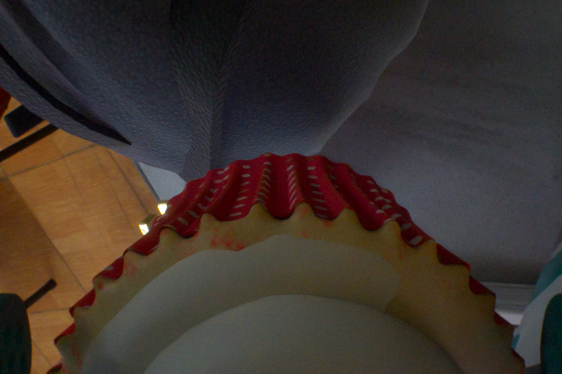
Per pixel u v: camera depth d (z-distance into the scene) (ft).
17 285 7.214
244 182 0.412
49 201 6.201
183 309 0.321
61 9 0.580
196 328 0.318
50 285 6.795
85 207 5.998
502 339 0.348
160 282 0.328
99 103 0.661
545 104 1.009
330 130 0.816
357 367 0.297
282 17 0.655
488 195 1.128
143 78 0.623
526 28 0.968
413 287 0.330
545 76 0.989
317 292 0.322
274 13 0.649
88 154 5.623
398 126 1.141
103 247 6.170
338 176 0.429
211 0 0.572
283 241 0.323
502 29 0.984
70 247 6.411
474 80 1.041
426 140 1.130
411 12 0.802
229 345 0.300
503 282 1.200
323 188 0.389
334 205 0.347
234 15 0.564
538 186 1.079
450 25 1.016
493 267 1.194
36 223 6.473
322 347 0.297
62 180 5.958
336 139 1.212
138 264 0.334
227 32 0.569
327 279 0.320
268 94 0.677
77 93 0.662
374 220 0.345
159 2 0.587
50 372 0.367
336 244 0.324
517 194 1.103
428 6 1.017
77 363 0.350
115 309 0.337
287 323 0.302
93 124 0.683
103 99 0.657
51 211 6.264
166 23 0.595
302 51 0.686
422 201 1.194
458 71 1.046
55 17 0.587
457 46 1.027
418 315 0.333
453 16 1.007
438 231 1.209
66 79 0.644
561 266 0.639
